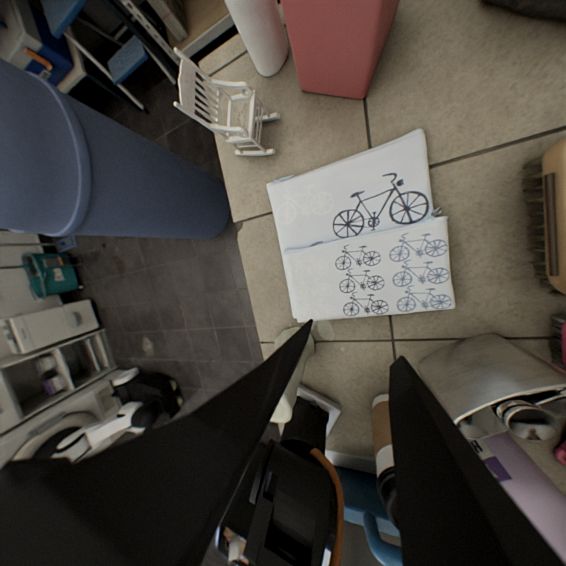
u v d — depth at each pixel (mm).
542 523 124
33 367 1682
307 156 219
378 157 188
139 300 1656
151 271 1537
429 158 184
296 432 223
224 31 922
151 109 1245
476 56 161
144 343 1750
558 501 127
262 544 138
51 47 898
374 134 194
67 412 1484
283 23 202
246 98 190
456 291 197
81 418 1522
